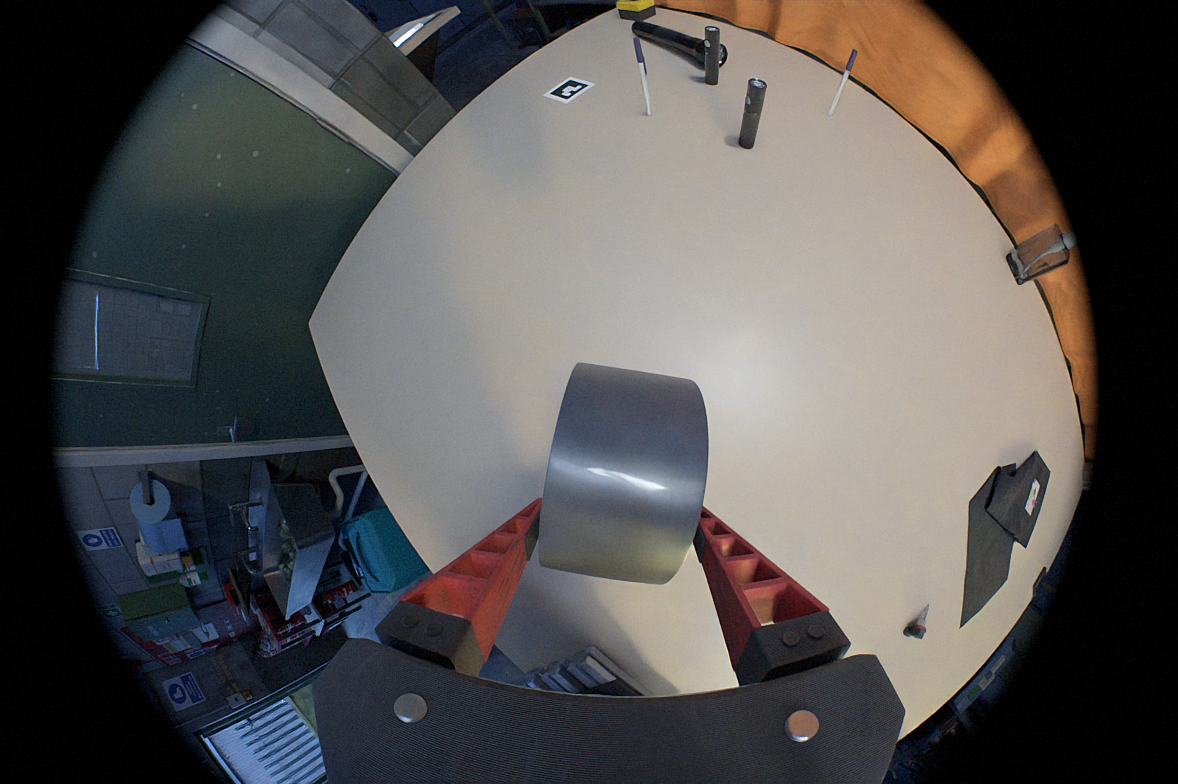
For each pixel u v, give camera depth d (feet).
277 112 0.749
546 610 1.224
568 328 1.237
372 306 1.660
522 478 1.278
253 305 1.550
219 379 1.540
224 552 2.267
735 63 0.970
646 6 1.018
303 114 0.910
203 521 1.782
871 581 0.759
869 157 0.764
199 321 1.130
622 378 0.432
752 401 1.007
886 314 0.808
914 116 0.518
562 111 1.302
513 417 1.299
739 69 0.967
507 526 0.357
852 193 0.831
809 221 0.921
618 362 1.169
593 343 1.202
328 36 0.564
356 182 1.653
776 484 0.961
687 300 1.093
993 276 0.479
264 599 3.604
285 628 3.758
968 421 0.609
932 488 0.684
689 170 1.088
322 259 1.889
